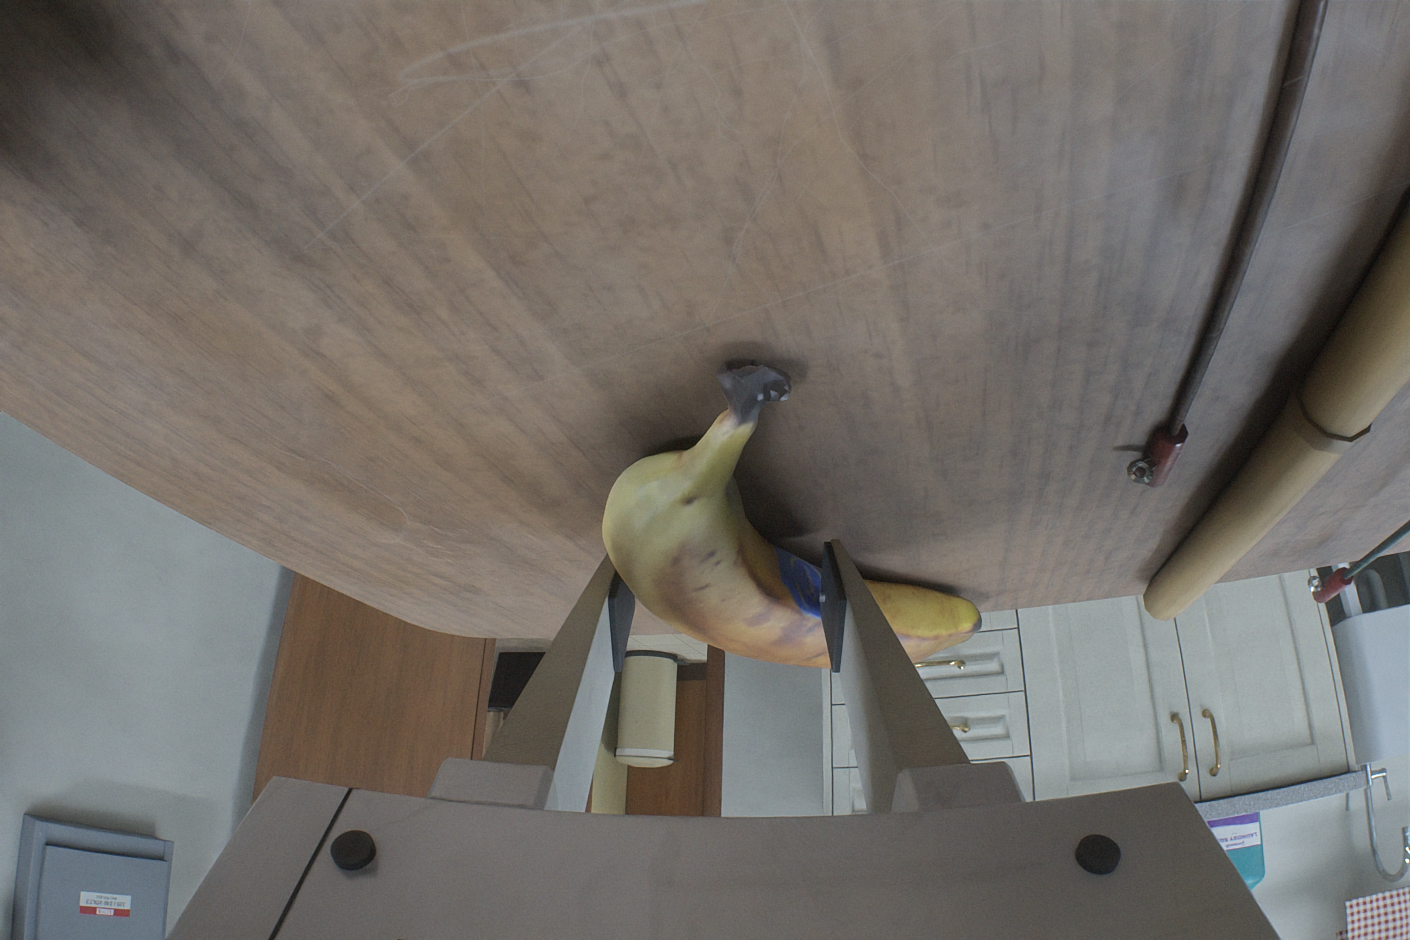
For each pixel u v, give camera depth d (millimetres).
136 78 71
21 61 64
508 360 133
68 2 59
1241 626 1364
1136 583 254
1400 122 71
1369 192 83
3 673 1002
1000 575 241
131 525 1384
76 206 90
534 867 81
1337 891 1403
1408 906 1162
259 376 137
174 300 114
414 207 98
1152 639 1419
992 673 1505
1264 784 1197
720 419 135
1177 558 210
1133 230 98
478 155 90
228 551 1665
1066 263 106
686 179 94
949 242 103
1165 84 75
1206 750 1274
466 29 73
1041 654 1484
